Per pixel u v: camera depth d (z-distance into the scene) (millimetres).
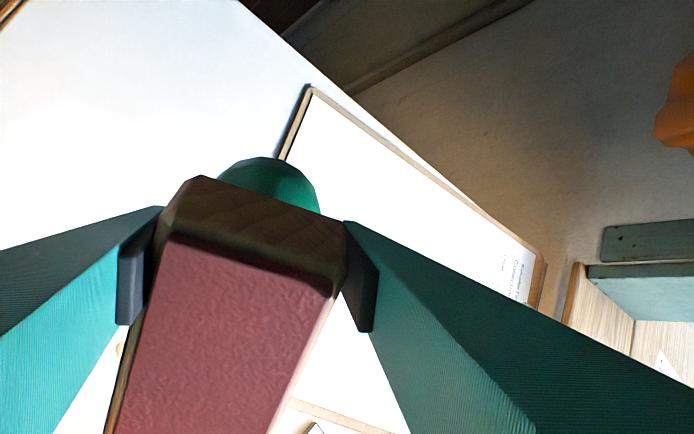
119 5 315
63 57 292
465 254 469
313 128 385
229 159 345
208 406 74
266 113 367
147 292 69
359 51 1180
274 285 65
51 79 287
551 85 721
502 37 895
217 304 66
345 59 1221
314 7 1171
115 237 63
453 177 775
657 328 589
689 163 499
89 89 298
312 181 378
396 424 396
